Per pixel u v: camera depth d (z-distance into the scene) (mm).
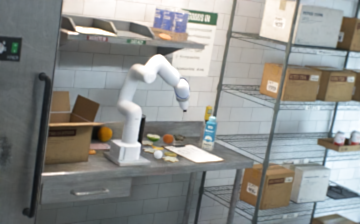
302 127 4834
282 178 4113
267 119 4581
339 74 4163
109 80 3697
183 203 4304
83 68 3575
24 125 2555
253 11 4227
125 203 4006
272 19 3877
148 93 3889
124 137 3364
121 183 3300
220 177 4450
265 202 4068
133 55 3751
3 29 2401
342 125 5119
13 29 2424
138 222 4110
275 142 4697
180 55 3947
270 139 3821
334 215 4814
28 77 2512
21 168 2598
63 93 3376
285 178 4132
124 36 3307
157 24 3610
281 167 4231
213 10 4023
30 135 2583
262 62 4401
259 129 4559
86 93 3628
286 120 4705
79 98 3368
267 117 4576
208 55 4082
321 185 4385
